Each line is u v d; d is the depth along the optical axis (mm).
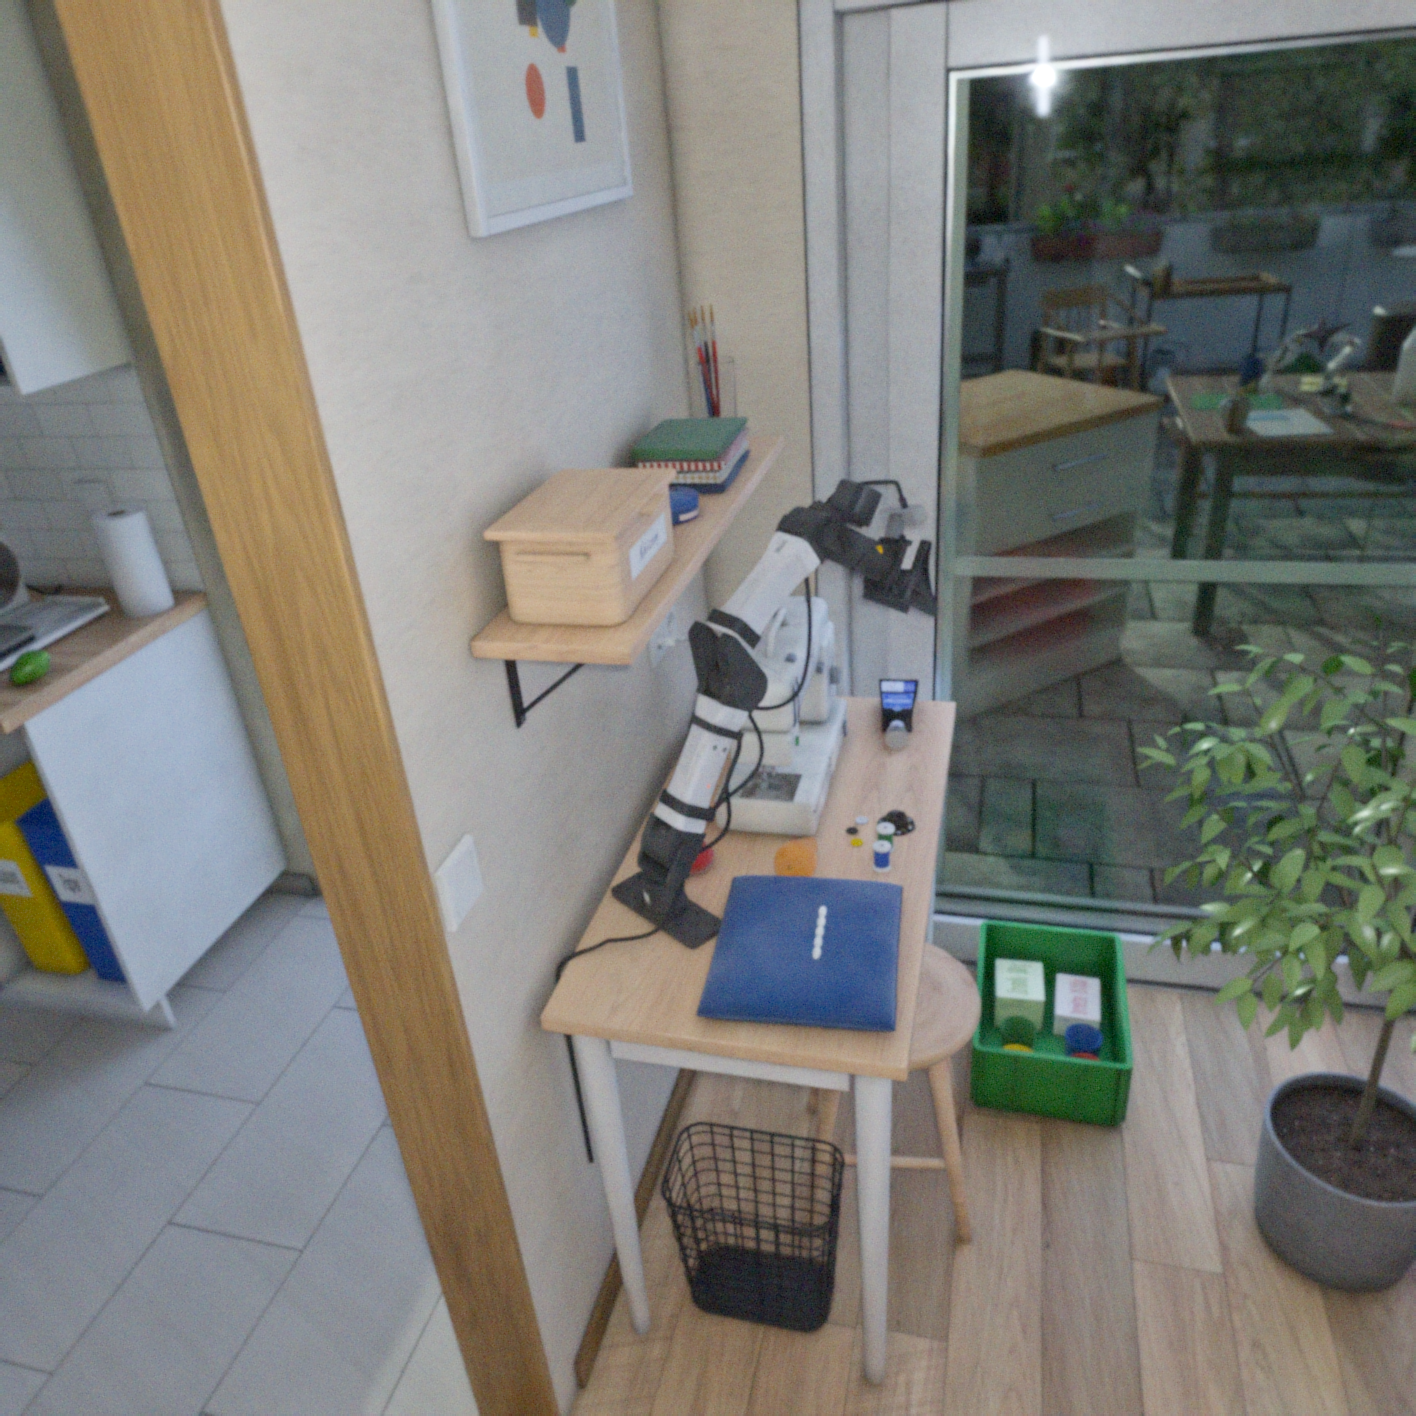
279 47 920
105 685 2389
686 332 2071
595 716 1722
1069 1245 1975
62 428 2533
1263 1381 1745
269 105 912
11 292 2097
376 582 1105
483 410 1306
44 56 2133
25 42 2097
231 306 941
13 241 2096
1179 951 1677
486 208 1263
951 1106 1901
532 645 1281
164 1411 1840
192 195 902
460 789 1302
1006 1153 2156
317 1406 1827
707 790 1639
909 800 1919
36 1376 1910
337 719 1132
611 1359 1858
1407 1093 2206
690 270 2015
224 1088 2466
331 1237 2108
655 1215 2095
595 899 1768
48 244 2171
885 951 1522
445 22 1148
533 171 1377
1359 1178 1799
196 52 846
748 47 1822
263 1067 2514
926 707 2205
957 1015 1873
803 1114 2278
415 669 1187
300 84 948
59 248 2196
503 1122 1472
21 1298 2045
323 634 1084
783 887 1656
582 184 1530
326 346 1004
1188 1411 1715
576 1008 1532
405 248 1123
